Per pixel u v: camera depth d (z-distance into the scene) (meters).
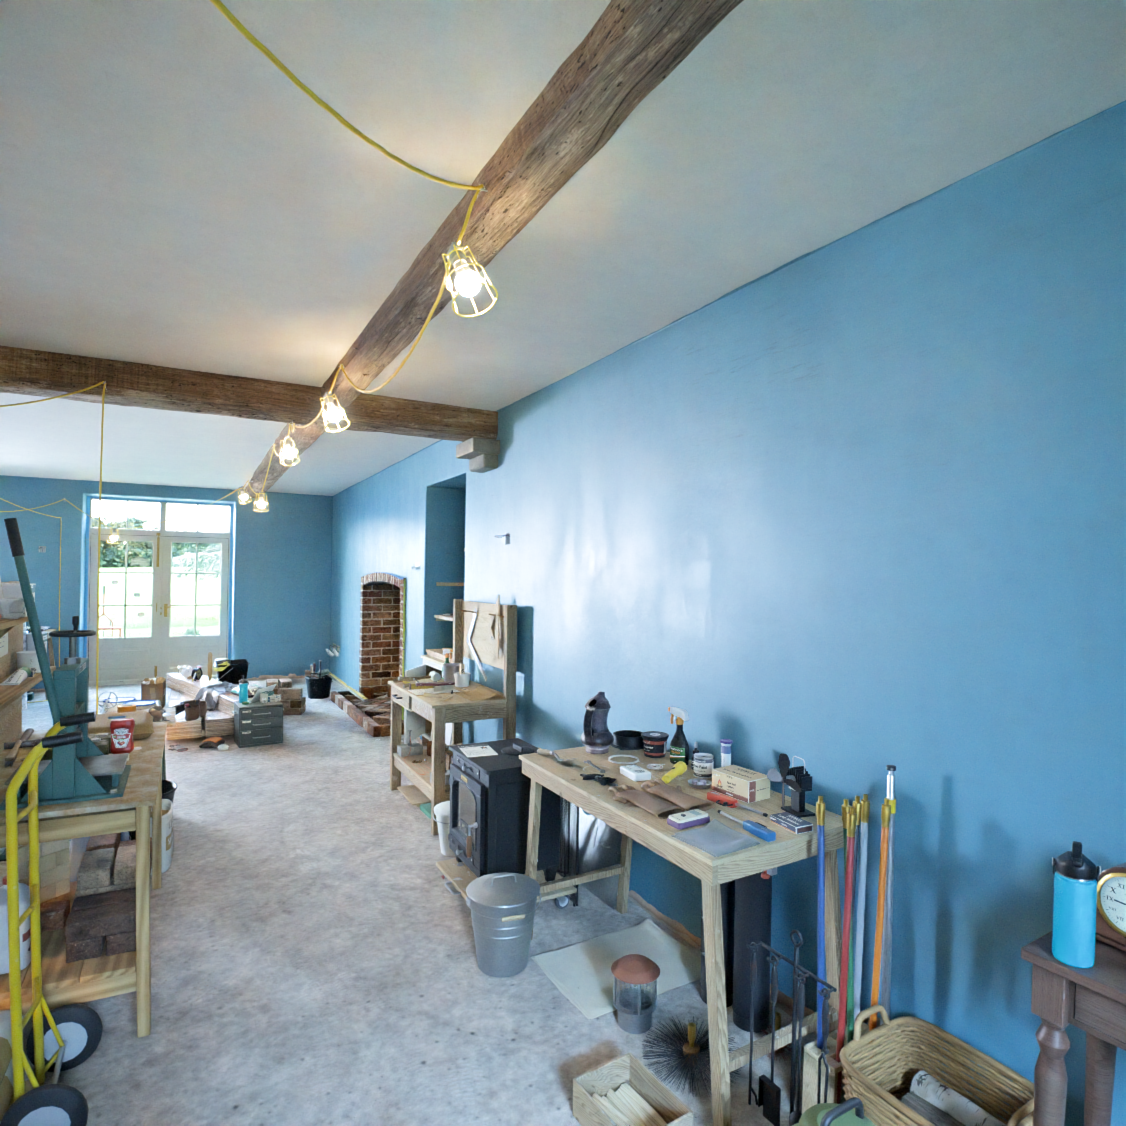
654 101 1.580
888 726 2.042
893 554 2.041
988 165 1.787
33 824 1.920
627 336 3.181
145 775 2.431
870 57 1.420
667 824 2.046
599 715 2.855
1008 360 1.752
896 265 2.043
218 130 1.689
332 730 6.573
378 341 2.989
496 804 2.941
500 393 4.219
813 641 2.298
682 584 2.915
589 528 3.597
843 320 2.212
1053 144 1.653
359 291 2.695
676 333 2.982
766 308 2.514
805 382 2.348
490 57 1.446
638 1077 1.953
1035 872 1.665
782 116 1.622
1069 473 1.622
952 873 1.853
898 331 2.036
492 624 4.503
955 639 1.866
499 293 2.707
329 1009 2.339
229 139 1.727
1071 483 1.618
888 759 2.039
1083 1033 1.553
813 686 2.294
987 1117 1.640
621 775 2.550
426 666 6.047
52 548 8.283
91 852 2.566
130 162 1.819
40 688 8.204
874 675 2.089
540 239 2.261
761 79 1.498
